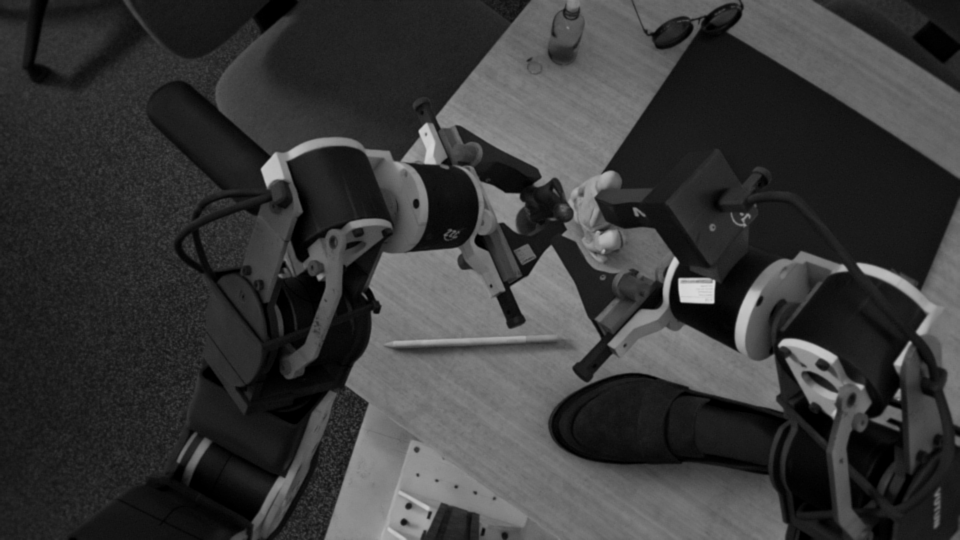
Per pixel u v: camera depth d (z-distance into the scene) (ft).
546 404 2.093
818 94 2.421
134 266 4.679
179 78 5.137
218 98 3.173
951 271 2.230
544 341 2.129
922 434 0.784
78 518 4.160
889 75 2.463
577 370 1.069
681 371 2.126
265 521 1.201
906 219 2.277
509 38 2.484
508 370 2.124
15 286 4.626
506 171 1.453
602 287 1.147
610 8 2.530
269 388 1.099
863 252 2.239
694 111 2.392
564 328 2.165
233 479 1.207
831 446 0.757
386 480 2.816
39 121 5.029
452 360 2.132
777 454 0.998
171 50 2.765
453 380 2.114
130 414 4.371
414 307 2.181
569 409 1.980
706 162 0.874
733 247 0.928
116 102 5.075
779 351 0.850
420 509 2.734
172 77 5.140
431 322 2.167
